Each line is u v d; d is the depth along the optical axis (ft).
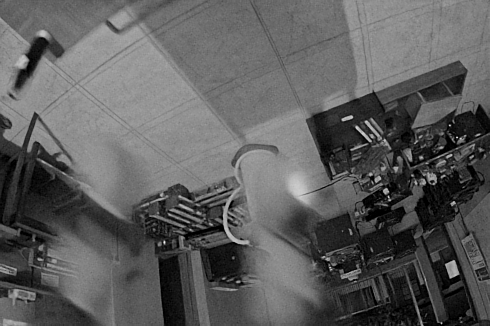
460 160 7.739
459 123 6.887
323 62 5.159
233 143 6.811
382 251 16.619
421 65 5.548
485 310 11.922
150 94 5.056
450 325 20.058
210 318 11.620
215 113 5.838
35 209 6.049
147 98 5.120
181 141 6.383
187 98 5.338
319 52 4.940
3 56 3.467
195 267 12.972
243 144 6.918
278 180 0.251
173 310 12.566
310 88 5.704
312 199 10.619
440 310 21.265
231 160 7.404
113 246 0.198
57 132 5.260
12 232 3.291
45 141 5.379
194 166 7.323
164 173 7.339
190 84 5.064
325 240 12.485
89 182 0.219
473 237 12.278
